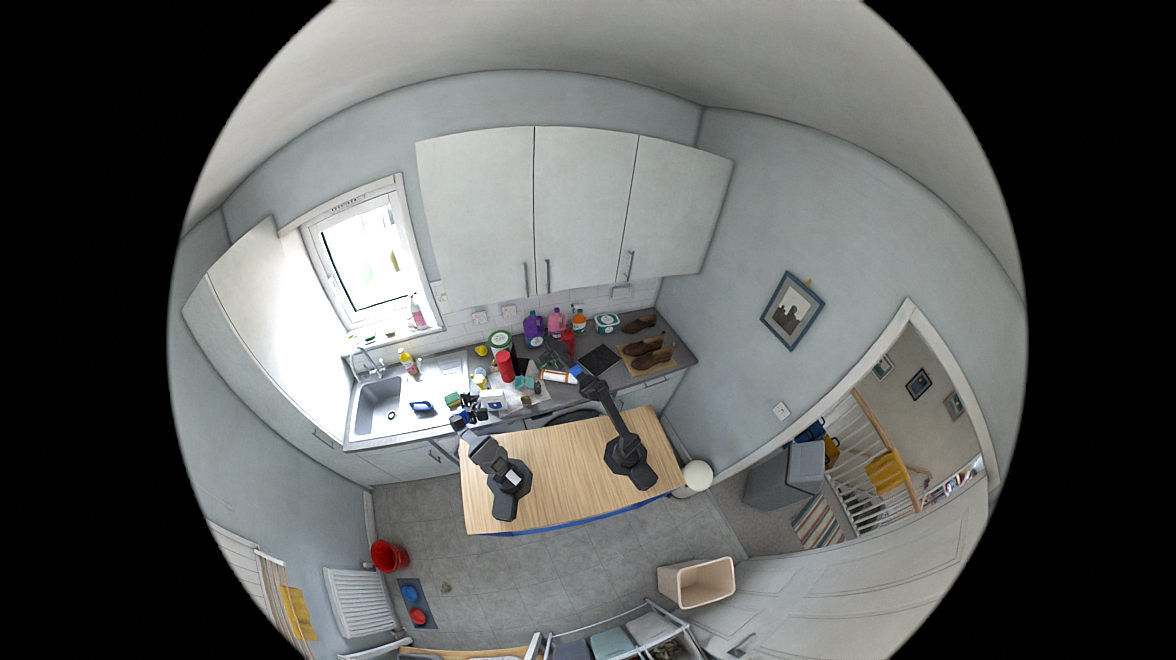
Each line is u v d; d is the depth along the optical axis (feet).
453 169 1.964
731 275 4.006
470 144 1.850
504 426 4.563
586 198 2.866
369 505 3.978
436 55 0.894
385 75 0.821
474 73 1.705
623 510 5.156
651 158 2.711
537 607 3.435
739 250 3.683
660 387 5.869
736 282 3.940
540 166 2.354
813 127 1.561
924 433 3.085
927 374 3.252
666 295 5.995
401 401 3.814
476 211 2.430
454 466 4.887
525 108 2.411
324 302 3.013
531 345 5.051
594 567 4.376
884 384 5.294
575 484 3.251
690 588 3.750
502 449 2.148
